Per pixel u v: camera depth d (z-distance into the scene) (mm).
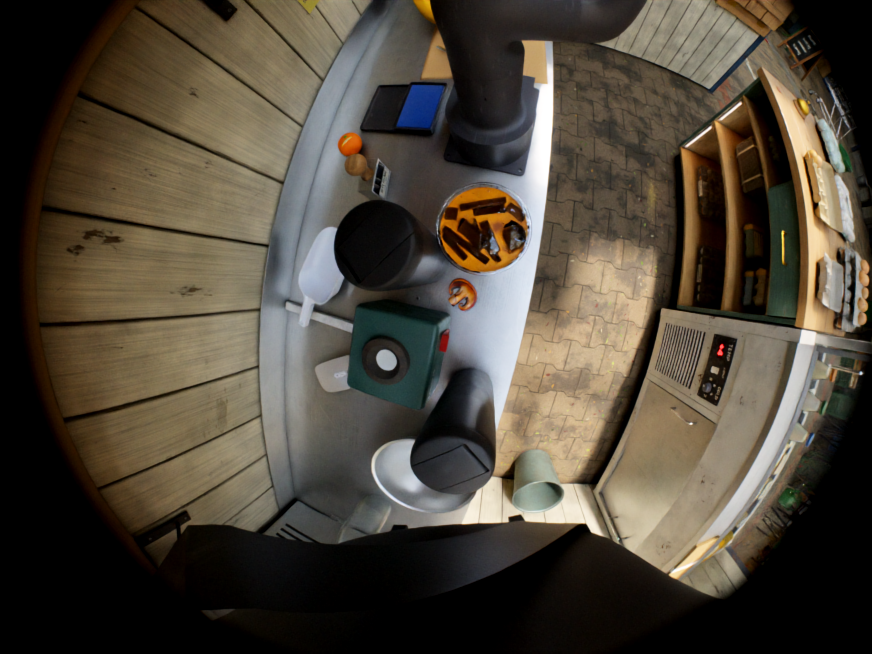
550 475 891
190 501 148
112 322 111
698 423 516
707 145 828
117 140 86
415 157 398
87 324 75
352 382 299
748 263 604
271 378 387
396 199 400
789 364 225
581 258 1164
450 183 386
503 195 258
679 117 1061
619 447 941
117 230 113
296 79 312
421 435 194
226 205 267
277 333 402
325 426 405
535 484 1033
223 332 287
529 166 366
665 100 1082
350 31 374
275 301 392
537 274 1199
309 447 411
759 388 311
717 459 350
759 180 492
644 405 893
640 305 1092
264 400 365
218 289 274
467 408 229
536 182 363
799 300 253
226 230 276
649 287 1087
